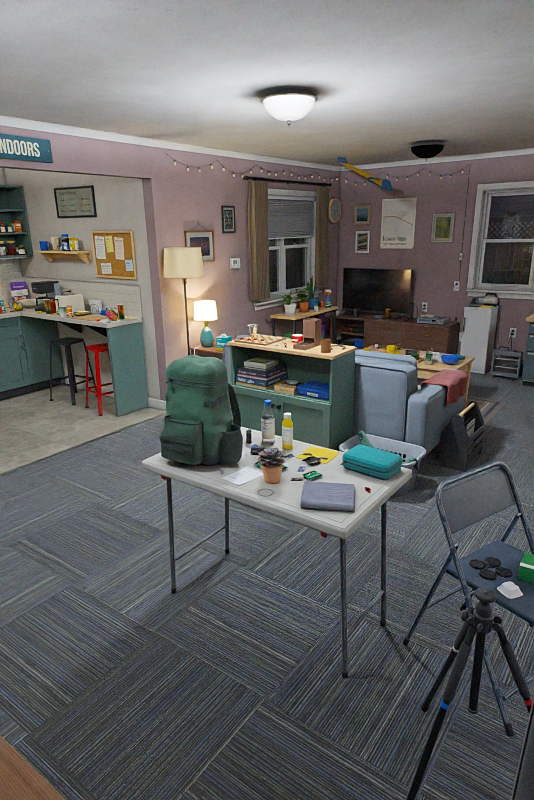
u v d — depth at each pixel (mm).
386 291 6988
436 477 3880
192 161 5069
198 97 3160
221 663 2273
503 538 2278
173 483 3865
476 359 6463
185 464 2395
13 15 1936
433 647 2339
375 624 2475
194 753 1896
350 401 3968
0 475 4049
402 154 6005
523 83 3038
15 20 1982
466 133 4693
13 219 6071
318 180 6810
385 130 4420
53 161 3987
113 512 3489
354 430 4101
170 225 4981
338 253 7501
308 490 2091
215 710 2057
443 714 1497
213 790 1774
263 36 2171
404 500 3567
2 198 5981
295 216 6585
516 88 3147
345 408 3921
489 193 6306
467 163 6257
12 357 5791
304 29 2104
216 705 2078
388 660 2273
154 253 4933
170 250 4746
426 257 6802
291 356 4219
